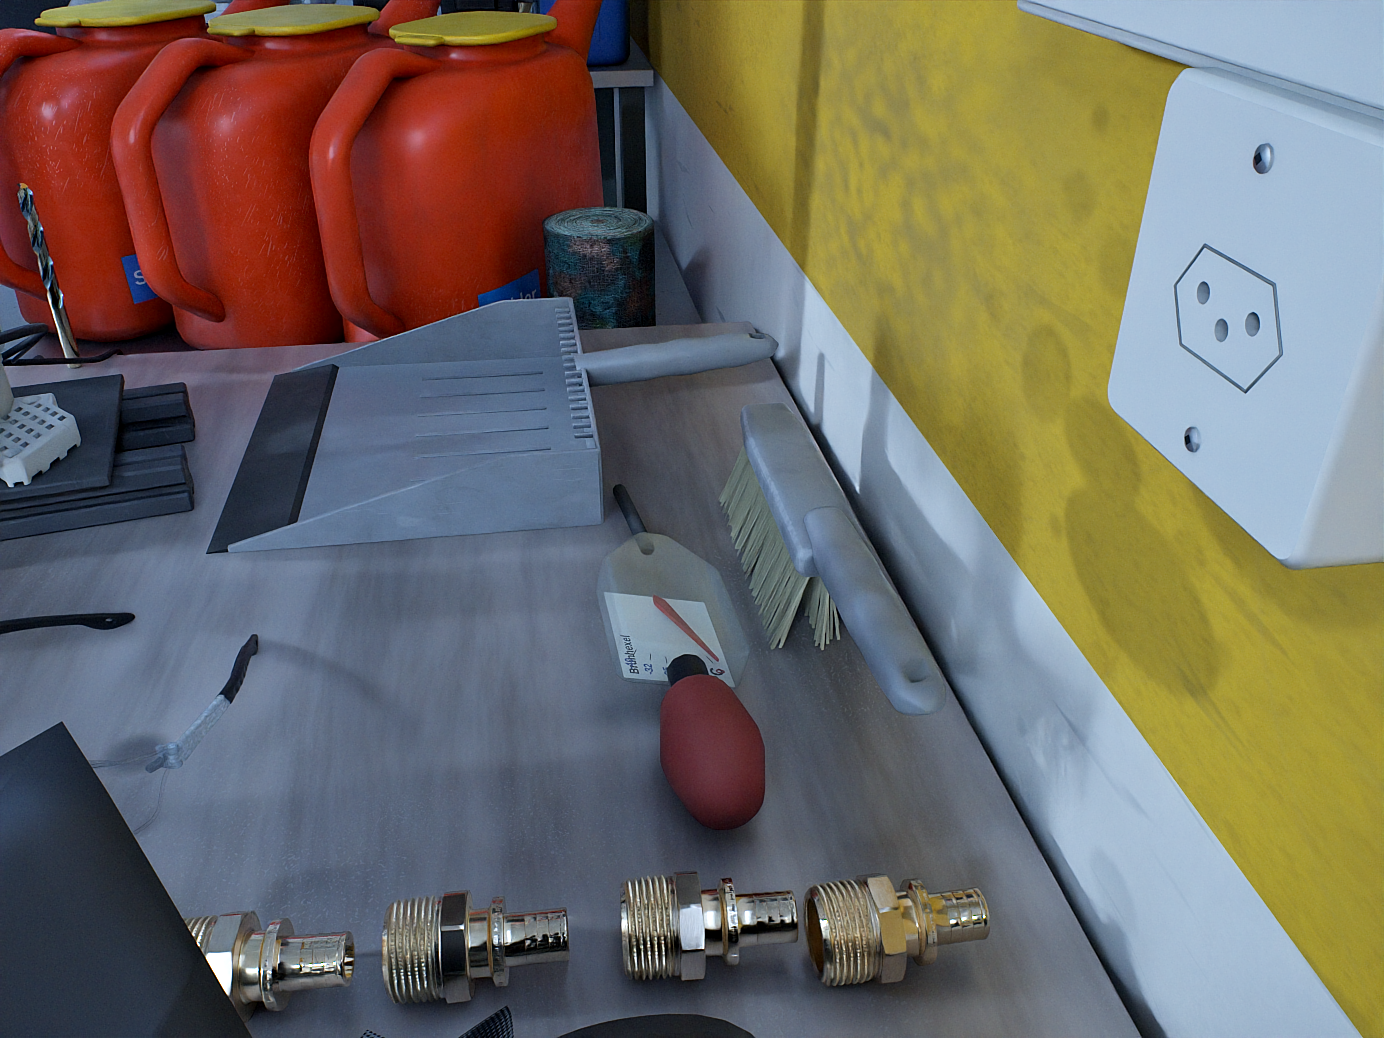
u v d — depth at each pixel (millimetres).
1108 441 388
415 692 523
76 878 168
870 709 514
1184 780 357
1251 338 236
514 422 756
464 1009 382
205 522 652
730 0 958
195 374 830
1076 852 436
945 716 510
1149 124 348
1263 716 315
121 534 640
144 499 649
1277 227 225
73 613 575
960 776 478
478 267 982
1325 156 210
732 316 1060
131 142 920
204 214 1000
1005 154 451
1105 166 376
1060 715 441
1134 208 360
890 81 578
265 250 1011
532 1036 374
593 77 1395
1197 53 260
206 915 415
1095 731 413
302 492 671
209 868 434
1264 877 320
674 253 1416
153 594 590
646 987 390
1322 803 293
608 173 1891
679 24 1238
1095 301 389
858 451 685
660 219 1525
